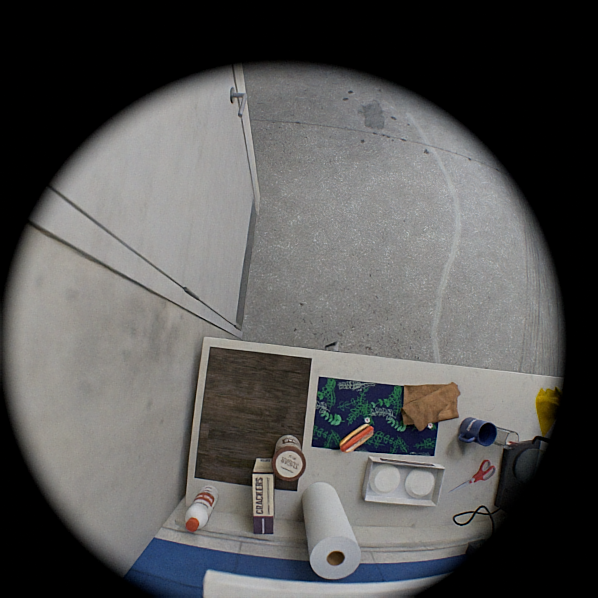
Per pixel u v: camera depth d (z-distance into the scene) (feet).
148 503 2.015
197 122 2.028
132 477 1.750
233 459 2.686
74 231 1.004
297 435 2.704
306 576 1.909
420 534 2.467
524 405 2.723
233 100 2.777
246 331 5.803
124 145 1.208
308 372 2.754
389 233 5.974
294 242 5.958
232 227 3.867
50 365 0.990
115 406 1.512
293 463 2.240
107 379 1.415
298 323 5.814
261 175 6.096
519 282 5.888
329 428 2.713
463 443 2.697
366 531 2.527
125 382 1.605
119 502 1.576
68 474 1.105
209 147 2.428
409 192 6.062
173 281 2.196
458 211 6.028
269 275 5.899
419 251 5.940
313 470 2.685
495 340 5.775
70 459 1.126
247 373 2.754
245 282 5.516
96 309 1.262
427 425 2.710
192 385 2.929
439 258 5.928
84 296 1.161
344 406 2.730
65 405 1.094
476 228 5.994
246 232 4.986
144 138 1.368
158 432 2.155
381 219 6.001
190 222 2.313
